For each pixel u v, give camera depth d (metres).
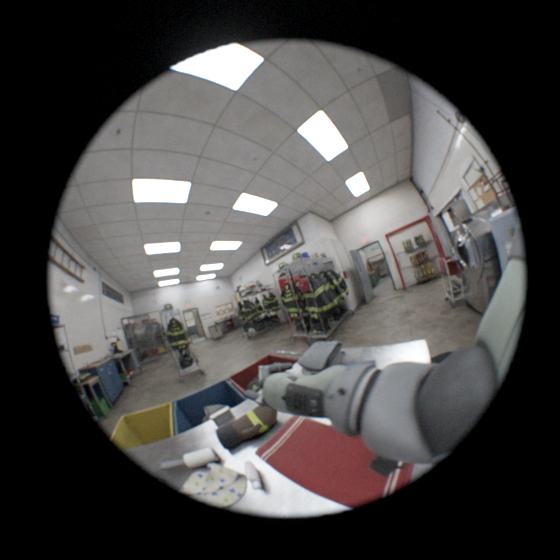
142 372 2.413
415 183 2.961
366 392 0.063
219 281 9.189
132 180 1.032
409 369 0.061
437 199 2.119
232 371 2.456
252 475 0.093
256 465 0.141
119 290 3.360
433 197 2.287
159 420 0.366
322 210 4.743
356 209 4.925
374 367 0.088
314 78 0.558
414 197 3.198
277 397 0.110
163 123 0.598
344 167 2.662
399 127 1.215
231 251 5.811
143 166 0.983
